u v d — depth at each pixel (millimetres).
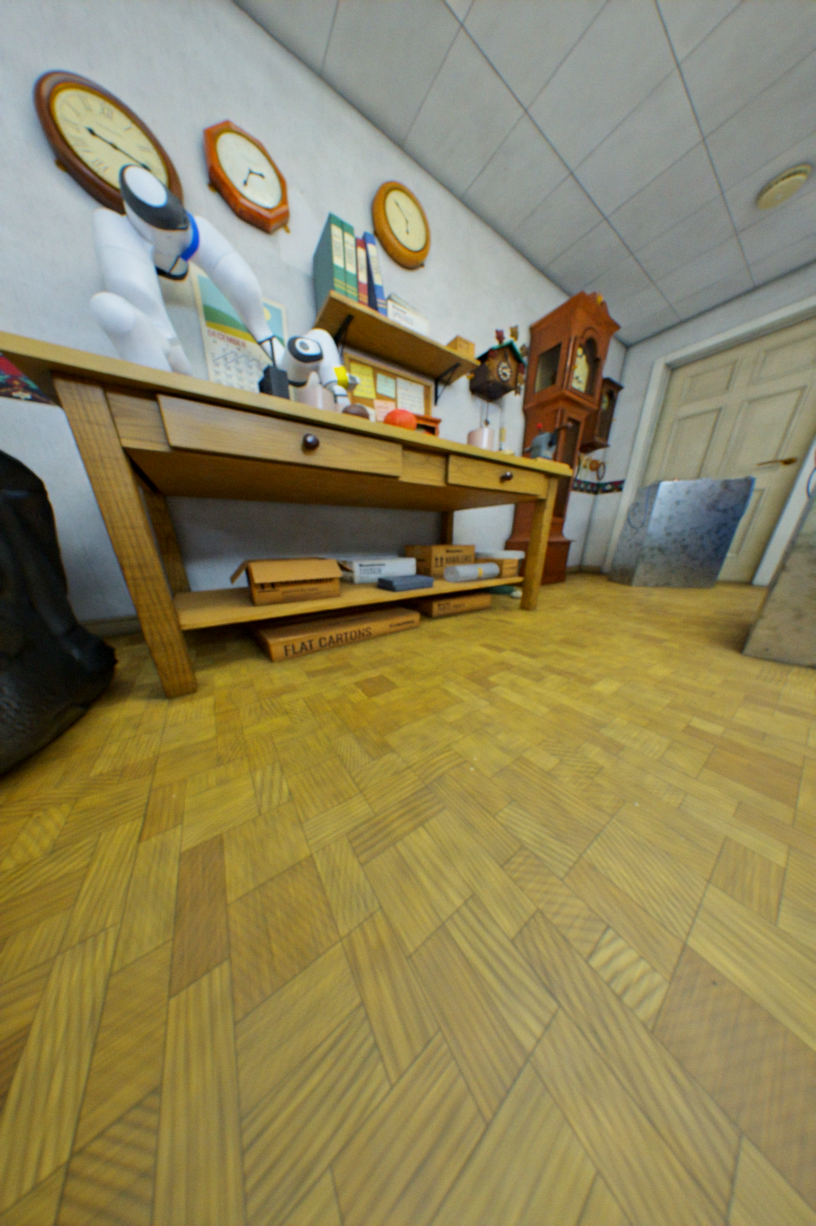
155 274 703
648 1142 149
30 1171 144
